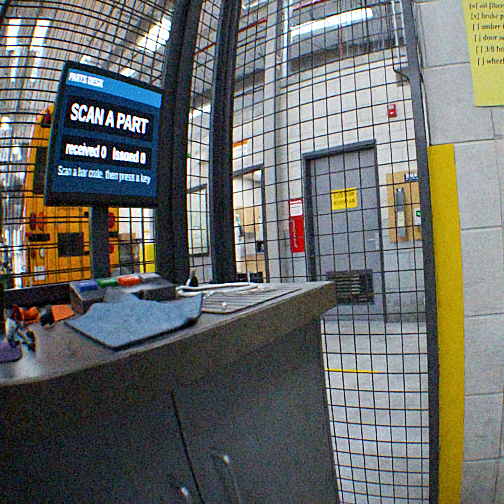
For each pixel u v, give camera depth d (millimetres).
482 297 931
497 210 915
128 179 587
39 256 2147
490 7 894
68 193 395
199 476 330
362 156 5187
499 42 893
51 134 319
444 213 956
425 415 2171
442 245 959
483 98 916
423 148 937
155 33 5184
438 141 960
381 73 4905
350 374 3079
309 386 669
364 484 1498
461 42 930
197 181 6031
